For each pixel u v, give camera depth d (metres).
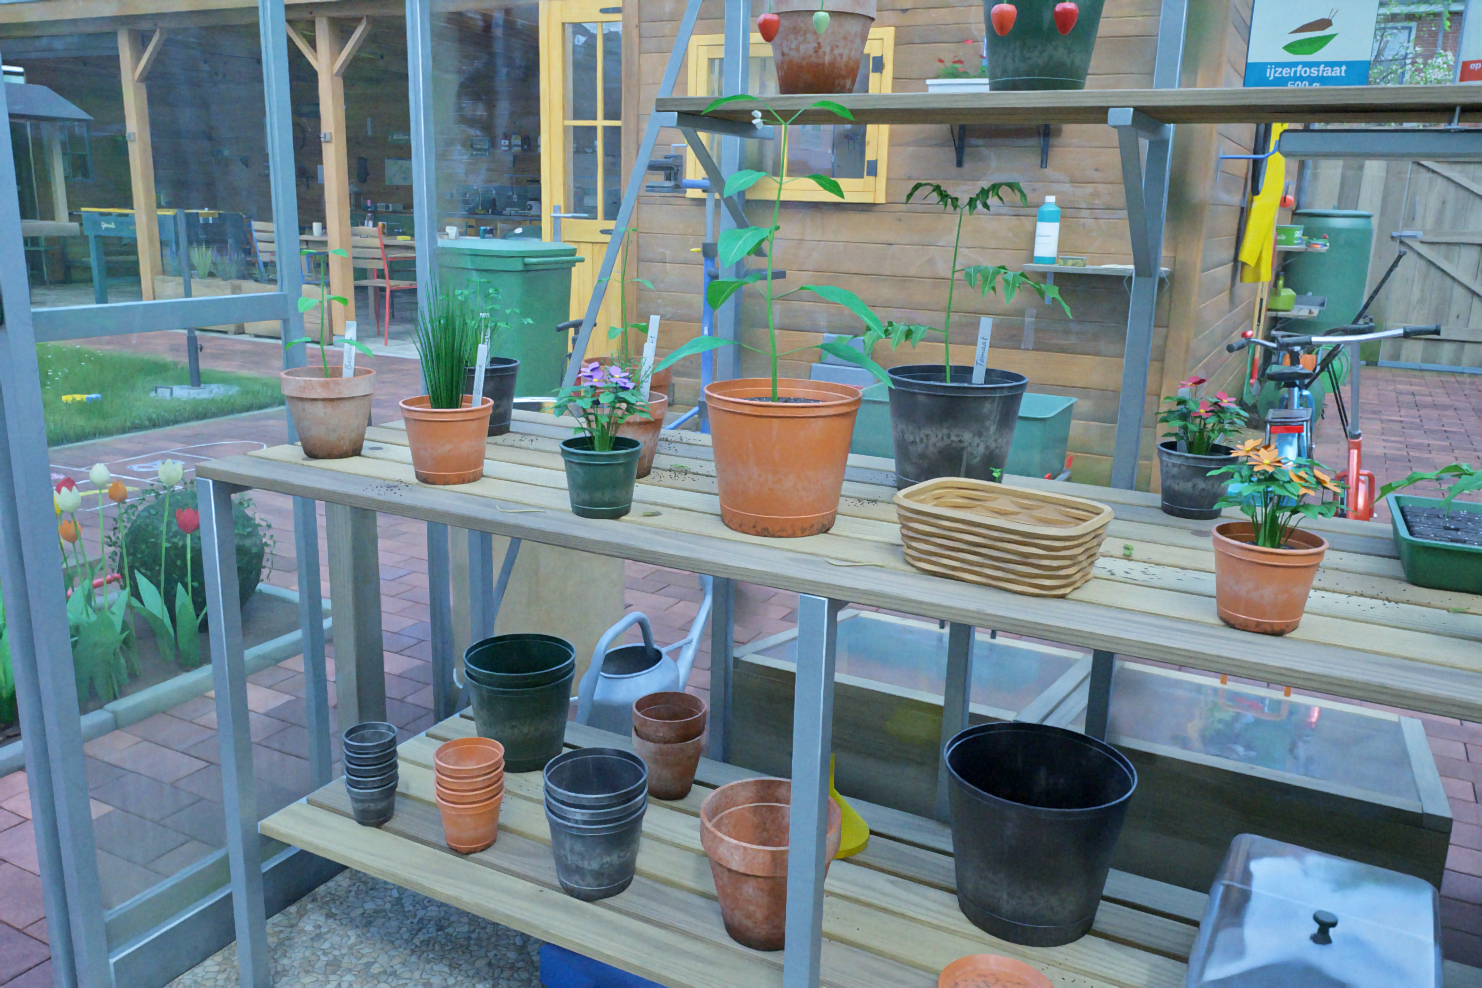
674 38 4.839
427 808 1.683
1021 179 4.308
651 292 5.138
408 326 10.054
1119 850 1.751
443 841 1.599
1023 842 1.354
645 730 1.684
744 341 4.974
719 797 1.444
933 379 1.500
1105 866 1.397
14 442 1.428
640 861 1.564
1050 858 1.355
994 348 4.484
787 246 4.794
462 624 2.695
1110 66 4.089
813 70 1.416
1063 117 1.339
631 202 1.786
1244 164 5.188
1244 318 6.389
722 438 1.232
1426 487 5.126
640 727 1.690
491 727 1.770
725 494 1.257
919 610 1.067
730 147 1.698
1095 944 1.415
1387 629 1.017
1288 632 1.000
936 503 1.214
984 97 1.249
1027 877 1.370
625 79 4.969
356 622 2.084
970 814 1.393
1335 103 1.101
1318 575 1.164
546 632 2.626
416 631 3.118
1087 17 1.275
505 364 1.770
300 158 14.035
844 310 4.735
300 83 13.794
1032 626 1.020
